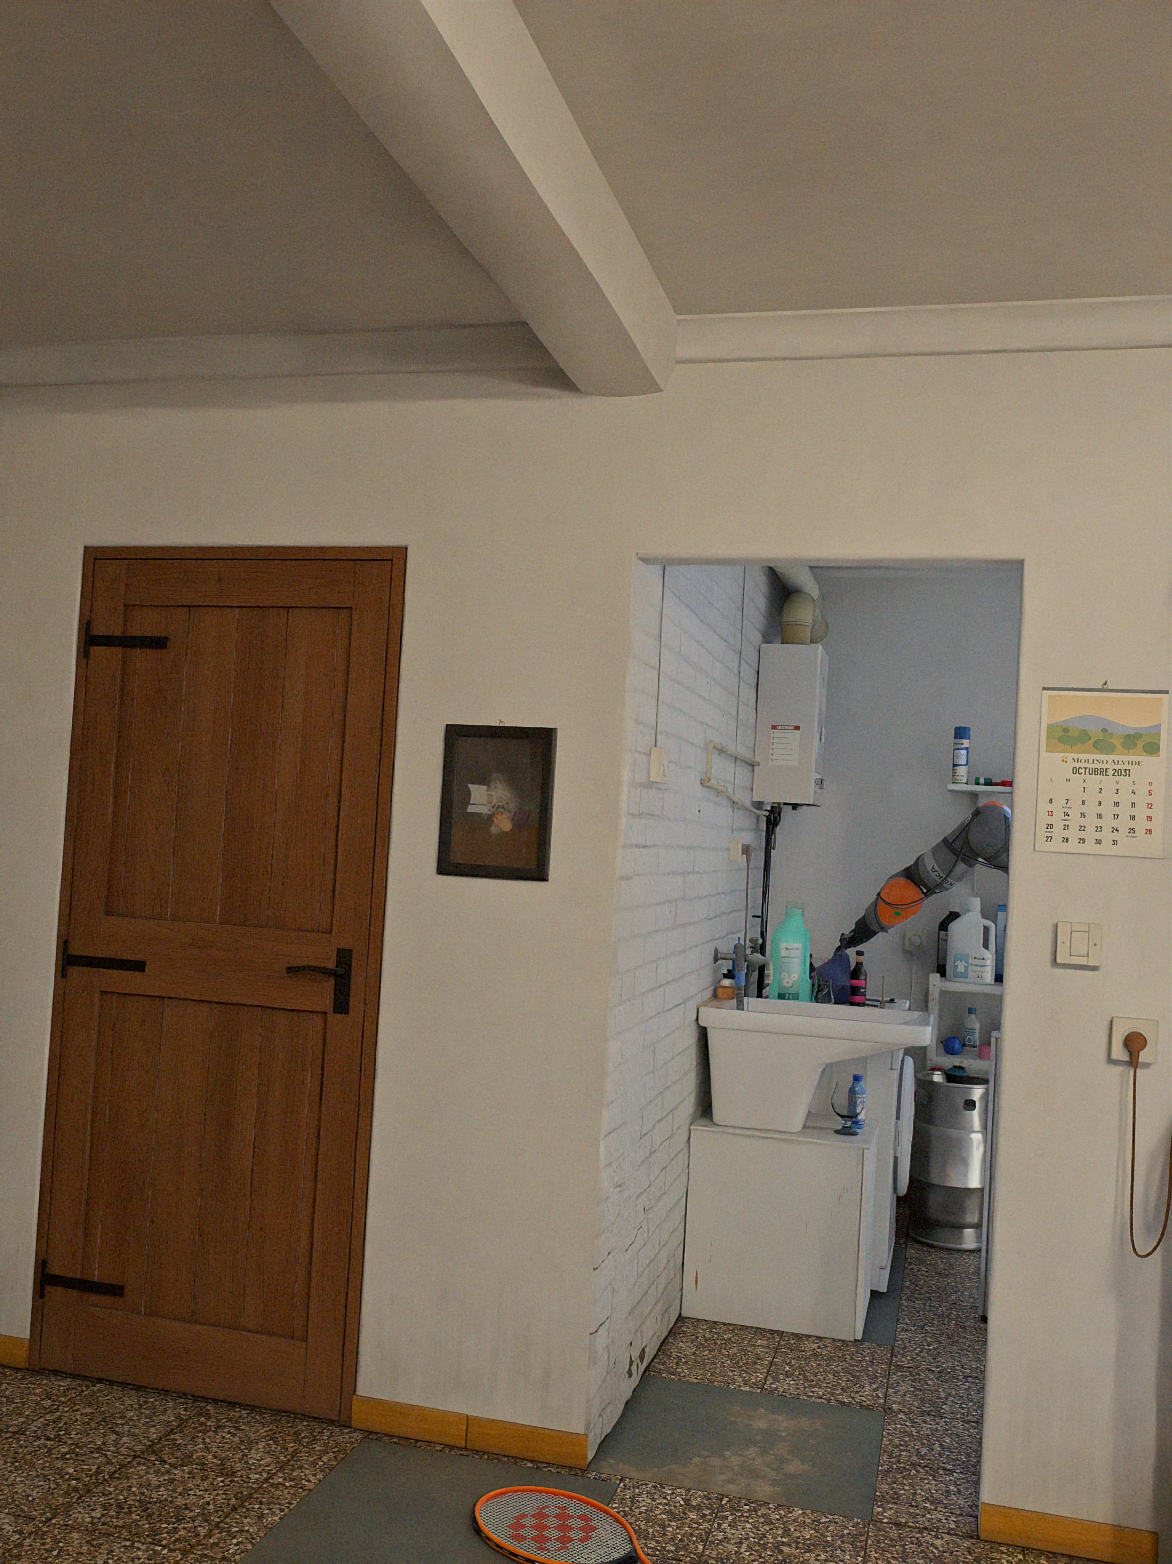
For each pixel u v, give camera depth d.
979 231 2.587
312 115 2.297
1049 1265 2.849
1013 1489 2.847
